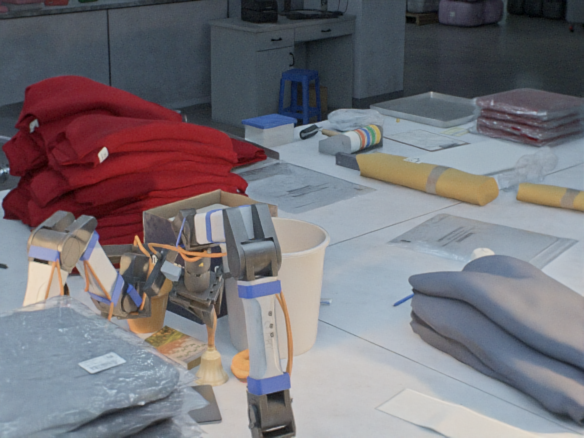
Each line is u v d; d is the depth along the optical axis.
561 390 2.353
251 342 2.102
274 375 2.090
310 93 9.653
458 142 4.637
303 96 8.782
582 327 2.525
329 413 2.374
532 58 12.444
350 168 4.253
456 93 10.602
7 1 8.539
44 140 3.478
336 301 2.974
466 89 10.786
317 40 9.976
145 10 9.255
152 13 9.310
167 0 9.378
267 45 8.949
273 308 2.092
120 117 3.340
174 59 9.561
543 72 11.631
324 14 9.499
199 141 3.433
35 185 3.199
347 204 3.813
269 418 2.083
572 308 2.593
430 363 2.613
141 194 3.249
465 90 10.739
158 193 3.271
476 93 10.601
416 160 4.005
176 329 2.794
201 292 2.412
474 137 4.739
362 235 3.516
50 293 2.200
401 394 2.460
